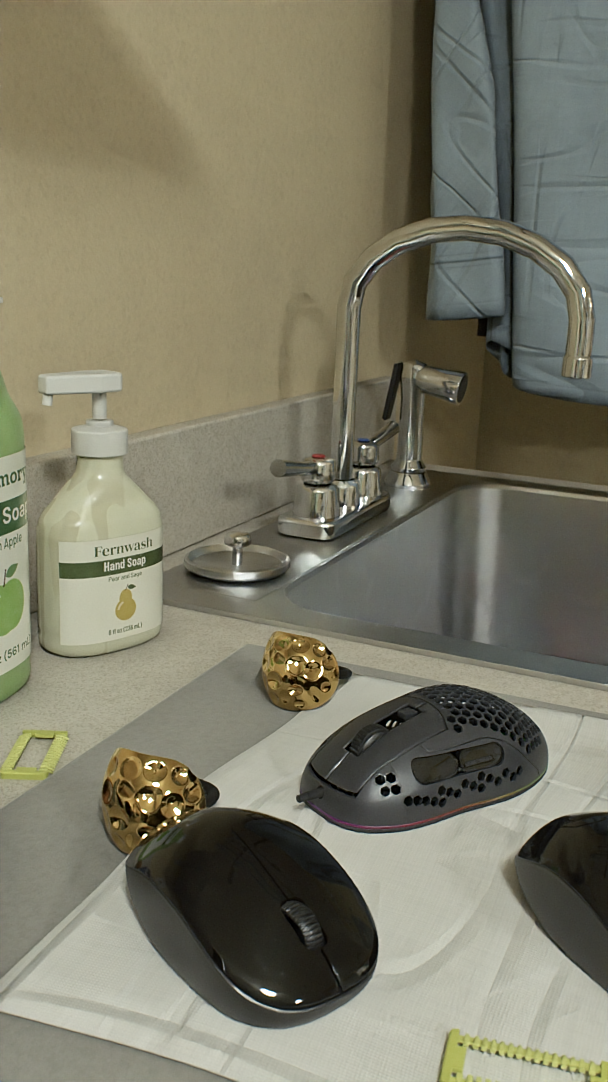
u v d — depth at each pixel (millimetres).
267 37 912
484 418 1693
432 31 1265
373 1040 313
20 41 642
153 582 651
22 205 664
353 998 330
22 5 639
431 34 1263
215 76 846
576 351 844
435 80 1089
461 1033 317
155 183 792
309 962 318
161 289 819
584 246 1060
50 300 702
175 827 357
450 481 1164
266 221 957
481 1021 323
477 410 1680
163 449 819
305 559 842
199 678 576
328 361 1126
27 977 333
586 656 1151
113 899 375
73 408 741
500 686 615
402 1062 305
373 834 425
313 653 537
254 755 487
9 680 565
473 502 1157
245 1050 307
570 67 1028
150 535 641
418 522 1030
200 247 862
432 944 358
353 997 325
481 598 1182
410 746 437
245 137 902
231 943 317
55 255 700
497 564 1173
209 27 828
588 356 845
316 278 1070
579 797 462
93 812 435
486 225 853
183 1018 319
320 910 333
